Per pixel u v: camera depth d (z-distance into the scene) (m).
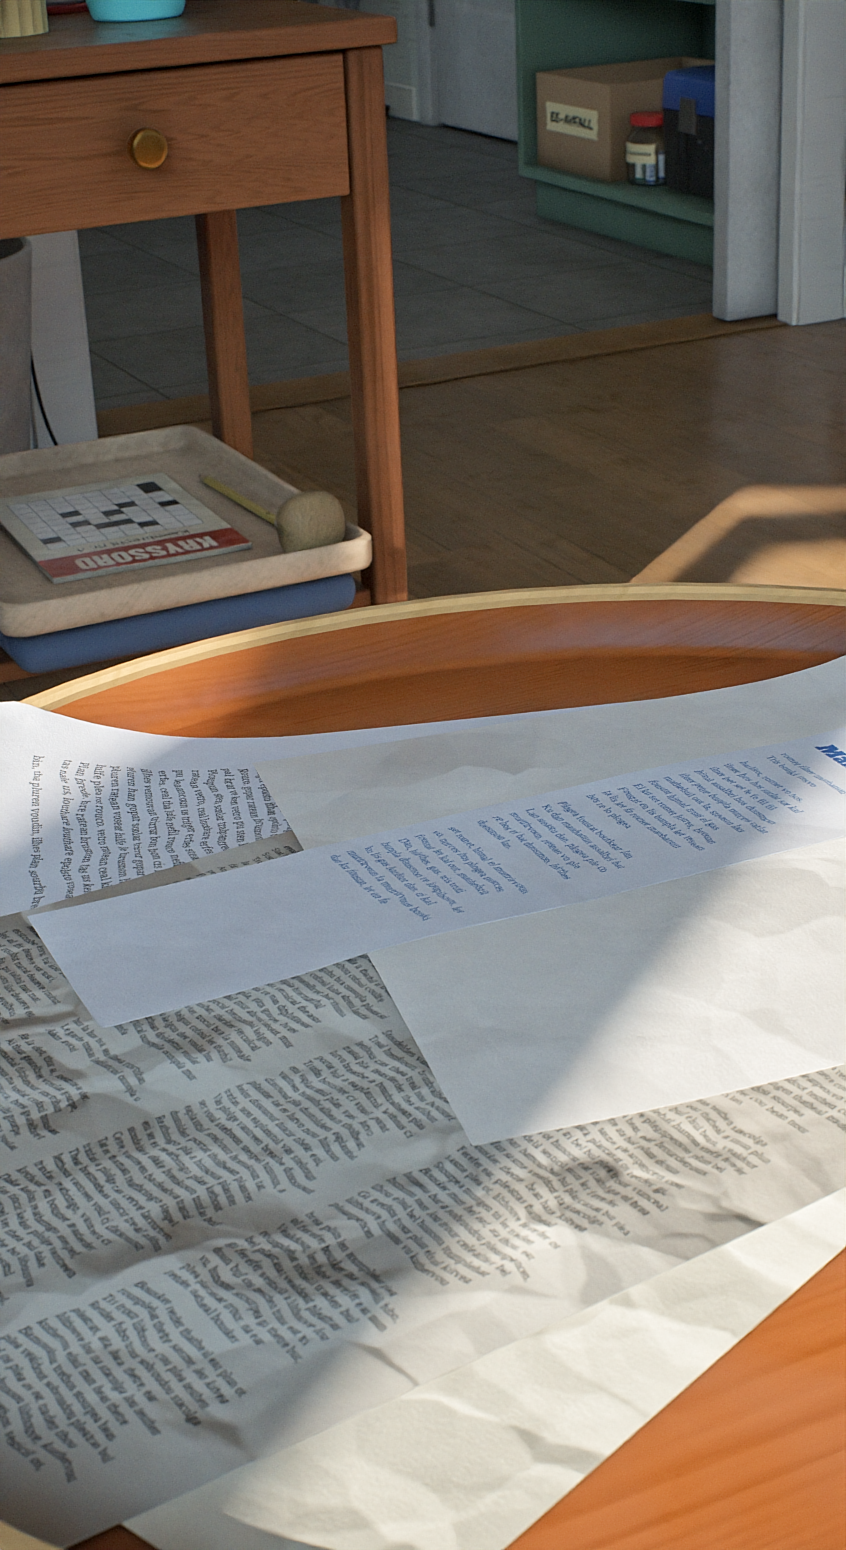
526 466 2.435
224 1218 0.444
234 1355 0.405
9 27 1.475
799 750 0.637
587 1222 0.437
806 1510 0.364
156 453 1.874
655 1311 0.412
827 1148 0.456
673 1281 0.420
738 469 2.390
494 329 3.034
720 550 2.150
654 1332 0.407
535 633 0.716
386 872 0.574
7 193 1.430
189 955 0.541
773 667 0.700
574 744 0.646
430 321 3.096
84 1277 0.428
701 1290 0.417
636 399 2.670
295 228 3.781
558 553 2.163
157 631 1.546
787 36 2.847
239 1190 0.452
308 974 0.529
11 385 2.238
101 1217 0.445
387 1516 0.367
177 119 1.461
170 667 0.678
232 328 1.850
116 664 1.945
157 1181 0.456
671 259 3.407
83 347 2.555
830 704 0.666
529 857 0.579
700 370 2.782
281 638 0.696
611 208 3.564
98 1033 0.510
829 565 2.096
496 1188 0.449
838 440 2.474
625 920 0.546
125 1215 0.446
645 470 2.402
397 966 0.528
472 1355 0.402
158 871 0.585
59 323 2.532
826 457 2.417
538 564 2.136
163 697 0.677
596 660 0.712
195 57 1.439
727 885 0.560
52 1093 0.486
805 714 0.661
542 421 2.599
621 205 3.534
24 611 1.487
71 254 2.510
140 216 1.474
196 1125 0.473
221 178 1.489
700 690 0.685
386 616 0.707
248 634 0.692
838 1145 0.456
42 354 2.536
